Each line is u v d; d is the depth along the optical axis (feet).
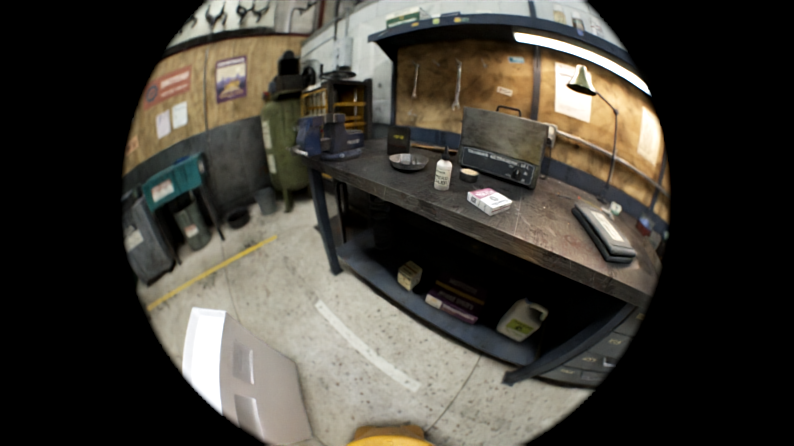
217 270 3.406
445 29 2.114
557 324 1.725
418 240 4.468
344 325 2.997
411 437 0.650
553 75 1.694
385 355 2.492
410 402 1.647
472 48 2.388
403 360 2.407
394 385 1.955
